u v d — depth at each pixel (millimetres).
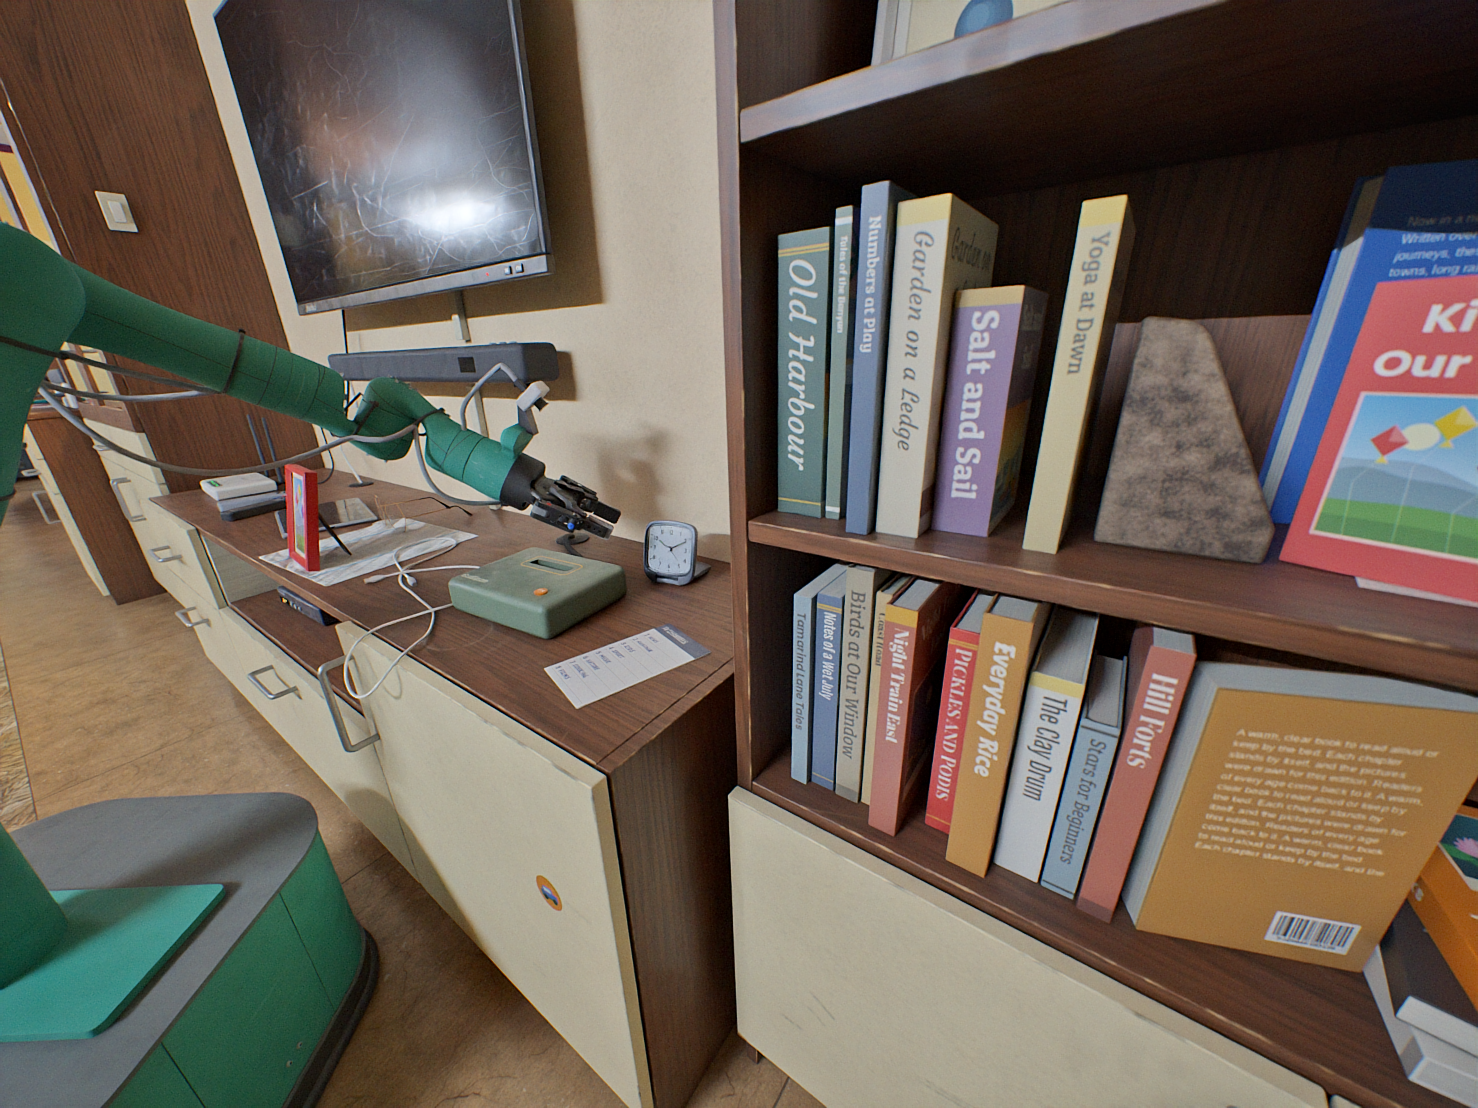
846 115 314
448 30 740
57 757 1342
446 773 632
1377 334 277
